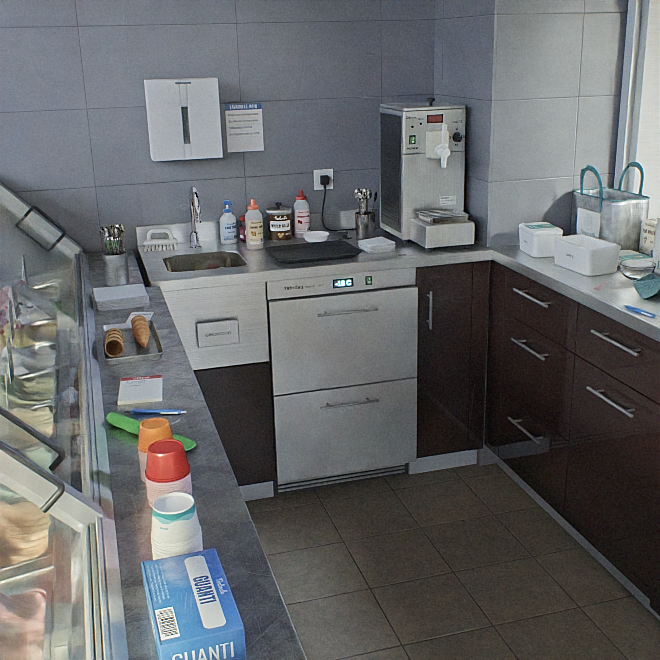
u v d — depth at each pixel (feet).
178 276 10.001
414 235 11.079
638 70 10.809
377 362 10.888
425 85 12.063
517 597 9.186
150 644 3.889
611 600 9.105
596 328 8.925
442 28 11.620
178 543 4.288
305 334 10.501
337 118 11.856
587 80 10.756
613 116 11.004
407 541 10.268
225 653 3.688
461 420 11.584
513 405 10.945
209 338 10.138
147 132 11.217
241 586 4.290
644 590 8.613
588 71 10.724
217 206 11.758
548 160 10.934
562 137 10.893
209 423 6.156
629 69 10.685
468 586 9.392
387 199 11.583
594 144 11.048
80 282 9.843
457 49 11.245
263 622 4.018
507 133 10.669
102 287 9.747
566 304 9.443
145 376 6.992
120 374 7.126
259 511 11.013
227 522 4.870
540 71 10.547
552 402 9.978
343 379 10.826
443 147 10.666
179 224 11.638
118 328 8.225
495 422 11.511
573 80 10.704
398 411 11.185
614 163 11.210
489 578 9.522
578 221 10.935
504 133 10.658
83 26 10.635
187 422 6.181
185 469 5.021
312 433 10.932
